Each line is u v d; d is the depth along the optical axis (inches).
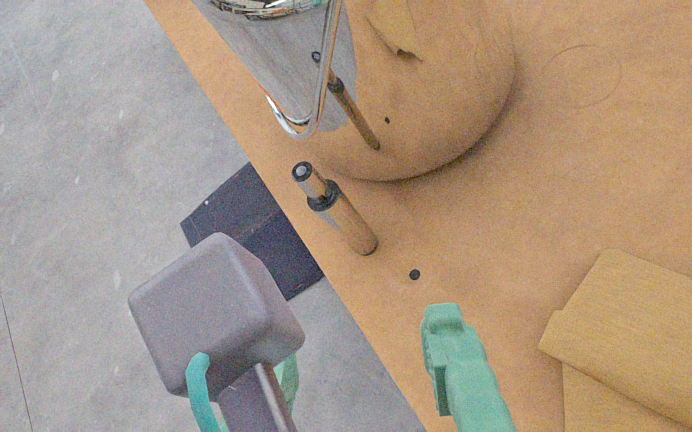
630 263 15.05
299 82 14.74
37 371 70.13
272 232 65.14
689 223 15.22
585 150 17.08
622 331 13.80
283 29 13.06
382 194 19.01
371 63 14.01
